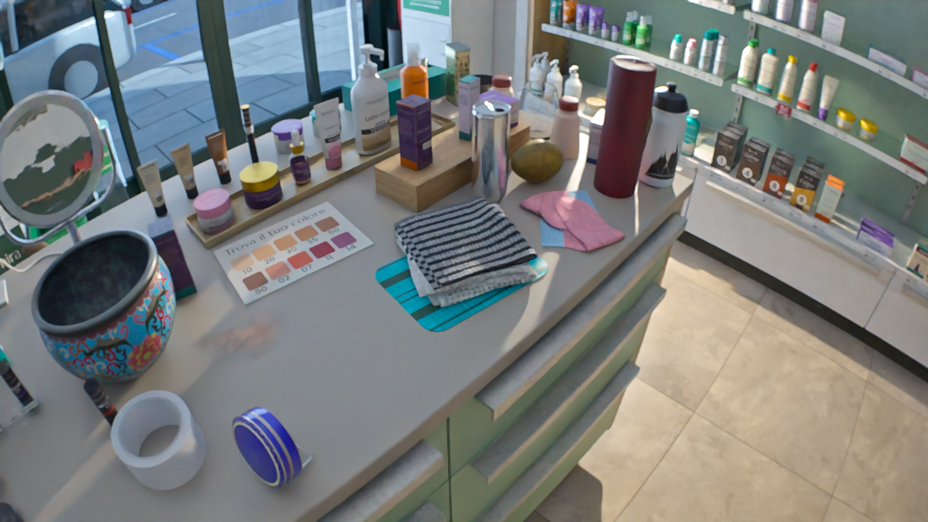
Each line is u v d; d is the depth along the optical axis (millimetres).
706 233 2105
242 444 466
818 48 1696
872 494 1207
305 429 539
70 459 472
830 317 1831
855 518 1158
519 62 2810
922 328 1444
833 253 1679
